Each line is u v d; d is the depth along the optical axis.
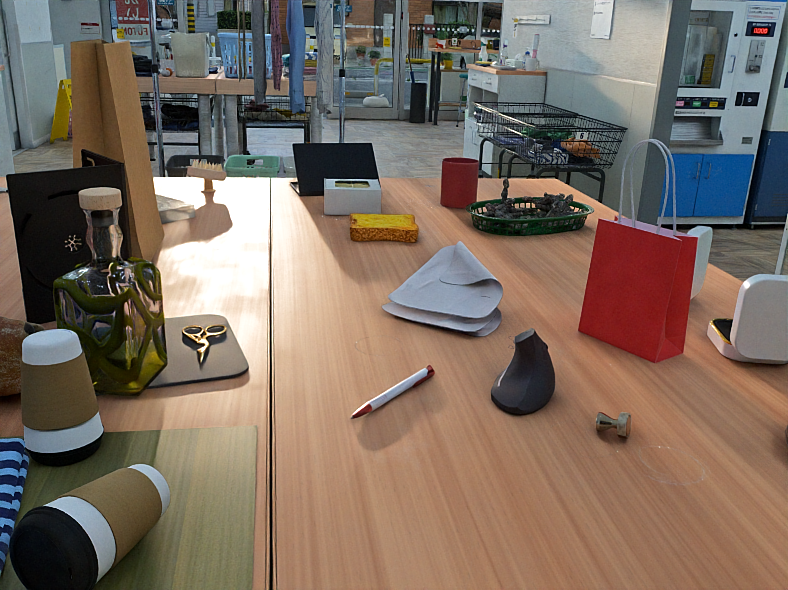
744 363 0.903
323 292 1.092
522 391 0.770
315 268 1.198
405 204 1.647
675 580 0.540
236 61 5.094
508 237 1.414
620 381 0.846
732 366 0.894
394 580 0.531
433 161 6.815
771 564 0.560
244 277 1.144
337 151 1.750
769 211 4.723
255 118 5.852
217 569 0.533
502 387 0.793
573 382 0.839
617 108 4.484
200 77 4.953
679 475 0.669
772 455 0.706
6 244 1.266
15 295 1.040
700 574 0.547
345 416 0.750
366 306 1.044
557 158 4.427
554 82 5.474
